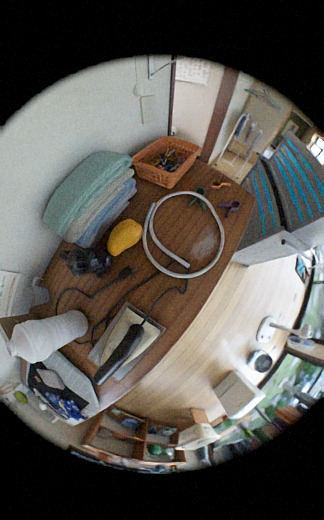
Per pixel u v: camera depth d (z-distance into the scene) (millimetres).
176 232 362
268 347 950
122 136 262
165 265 347
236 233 364
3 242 144
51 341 156
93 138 198
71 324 243
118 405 832
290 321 990
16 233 177
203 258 350
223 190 392
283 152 286
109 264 321
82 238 284
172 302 331
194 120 782
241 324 1014
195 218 370
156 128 322
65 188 206
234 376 816
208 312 1040
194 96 442
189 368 947
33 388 197
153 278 341
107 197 270
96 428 342
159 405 848
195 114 692
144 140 343
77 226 245
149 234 361
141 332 227
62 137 128
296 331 571
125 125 228
